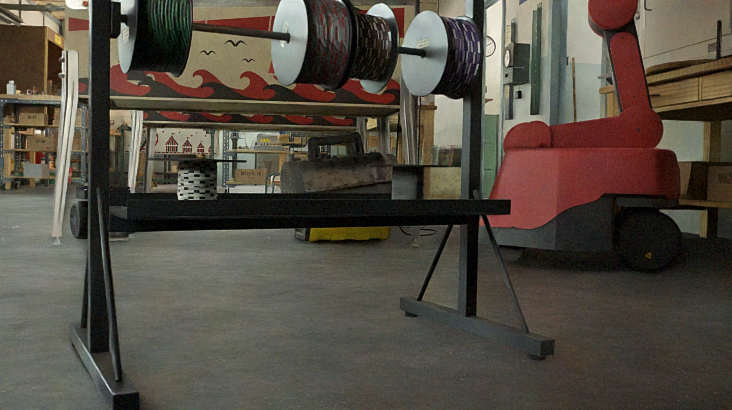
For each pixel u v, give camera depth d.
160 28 0.949
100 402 0.878
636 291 1.817
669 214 4.001
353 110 3.132
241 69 2.723
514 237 2.317
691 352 1.188
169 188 10.275
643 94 2.343
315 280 1.903
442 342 1.231
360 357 1.121
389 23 1.139
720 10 2.724
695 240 3.344
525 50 6.100
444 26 1.168
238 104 2.947
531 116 6.057
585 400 0.925
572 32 6.052
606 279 2.021
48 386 0.937
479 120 1.272
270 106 3.012
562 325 1.388
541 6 5.859
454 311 1.328
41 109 9.851
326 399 0.911
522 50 6.096
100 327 0.979
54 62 10.888
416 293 1.728
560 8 5.630
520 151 2.361
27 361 1.054
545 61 5.772
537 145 2.345
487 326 1.218
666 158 2.155
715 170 2.831
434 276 2.019
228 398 0.906
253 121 4.111
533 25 5.938
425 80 1.218
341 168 2.939
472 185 1.271
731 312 1.551
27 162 9.953
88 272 0.983
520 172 2.344
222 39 2.708
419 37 1.233
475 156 1.272
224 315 1.422
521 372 1.052
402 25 2.810
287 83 1.109
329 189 2.875
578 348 1.205
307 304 1.558
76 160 12.891
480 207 1.135
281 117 4.134
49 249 2.480
